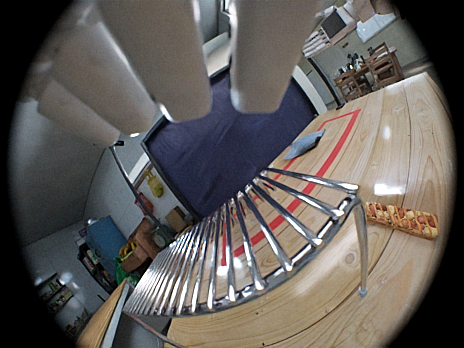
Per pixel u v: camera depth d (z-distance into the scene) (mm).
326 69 2050
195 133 637
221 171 676
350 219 107
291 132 674
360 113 220
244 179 687
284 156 599
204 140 645
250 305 112
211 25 688
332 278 69
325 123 452
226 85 617
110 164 998
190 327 97
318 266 100
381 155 95
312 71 2544
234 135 655
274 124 663
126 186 1058
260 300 112
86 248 597
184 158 650
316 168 289
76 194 663
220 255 299
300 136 637
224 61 661
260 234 268
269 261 177
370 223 70
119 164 300
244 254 243
